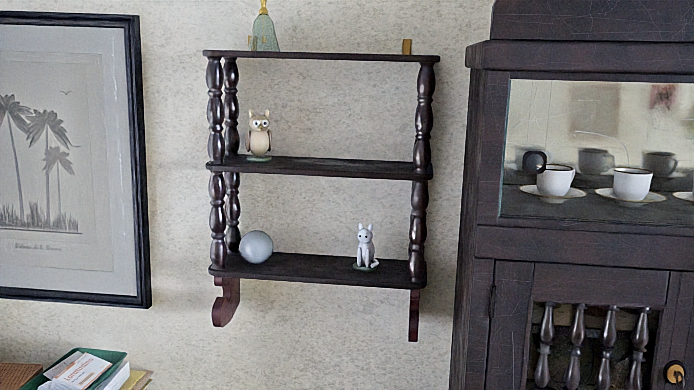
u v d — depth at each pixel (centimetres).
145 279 130.1
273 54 105.0
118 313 135.4
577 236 88.4
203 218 128.2
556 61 82.5
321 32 117.1
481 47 84.2
